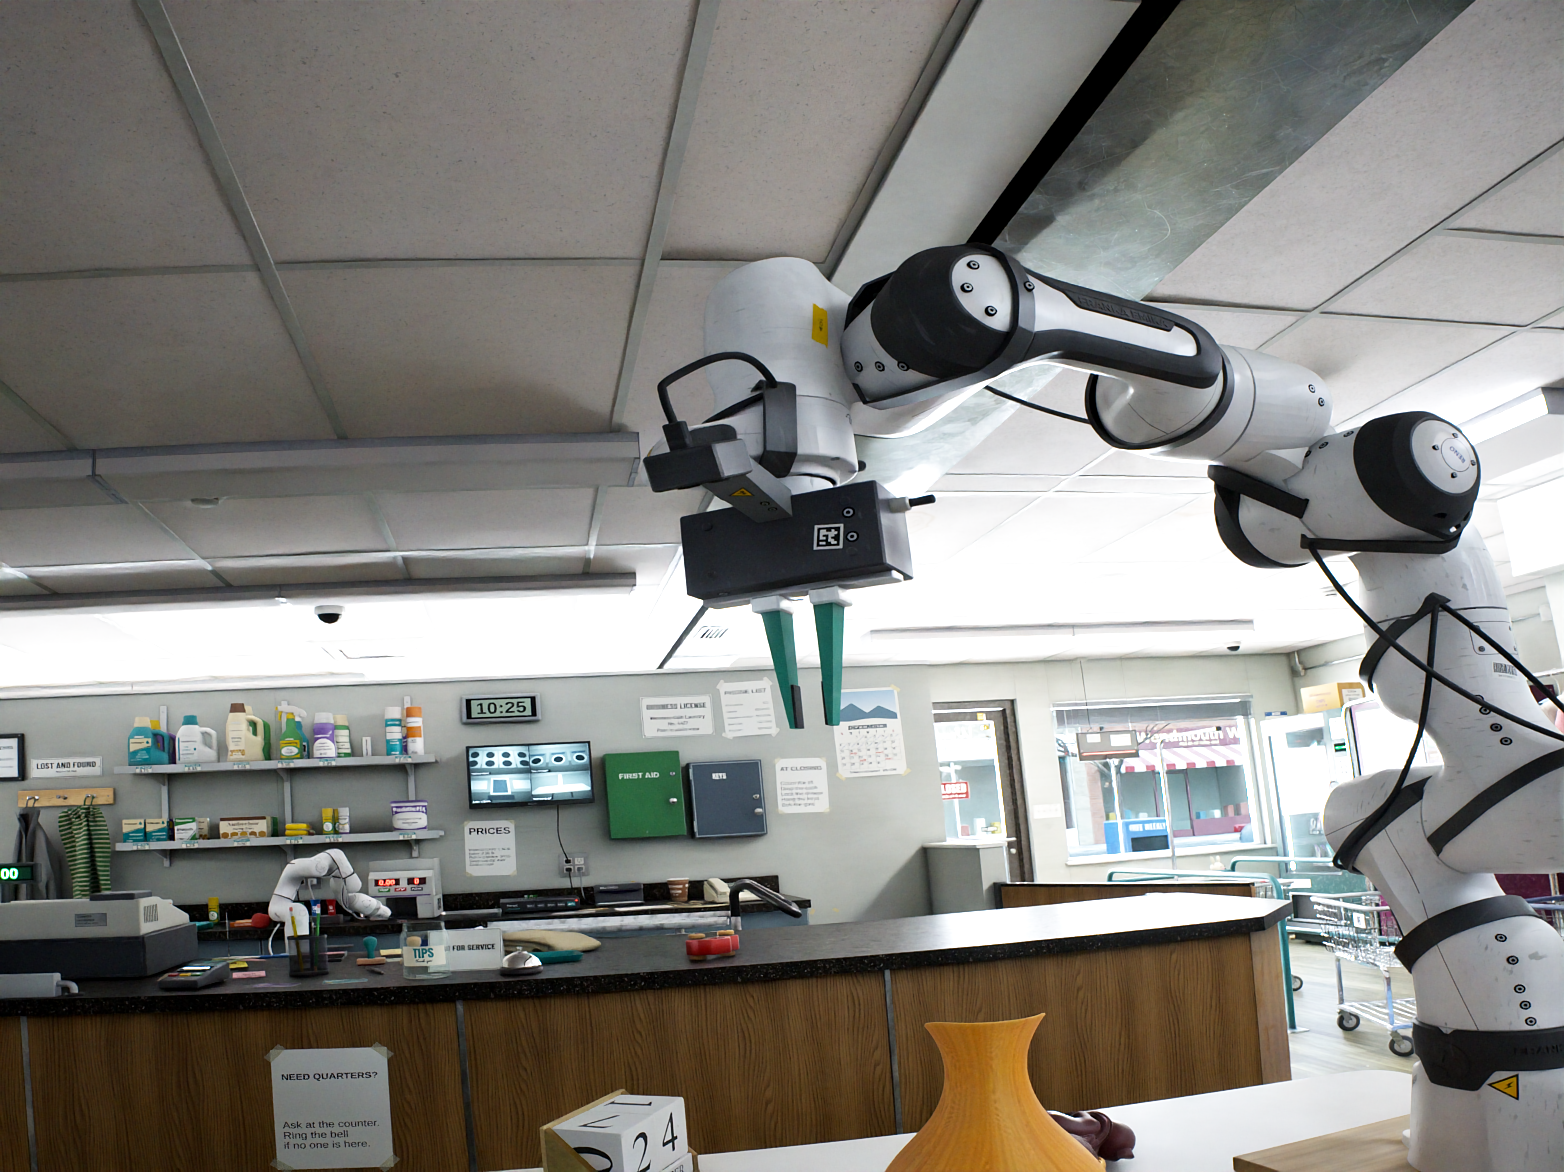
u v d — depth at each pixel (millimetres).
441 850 4550
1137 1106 1106
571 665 6067
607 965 2238
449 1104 2046
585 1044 2096
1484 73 1503
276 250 1645
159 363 2008
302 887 4451
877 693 4884
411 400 2294
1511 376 2716
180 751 4272
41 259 1596
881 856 4766
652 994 2127
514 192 1535
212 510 2943
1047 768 7815
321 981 2149
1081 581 5198
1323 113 1338
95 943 2261
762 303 676
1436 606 796
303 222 1572
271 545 3335
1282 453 804
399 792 4569
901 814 4807
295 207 1529
